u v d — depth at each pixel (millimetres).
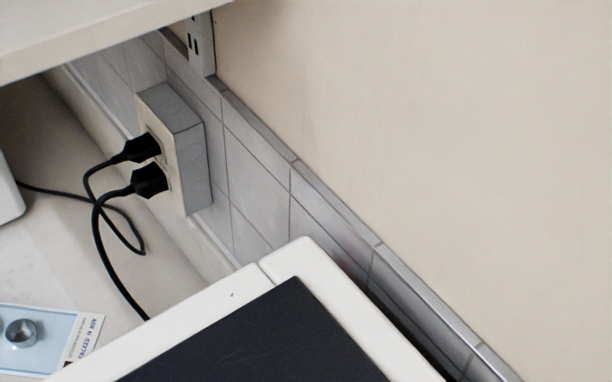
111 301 839
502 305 411
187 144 646
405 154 419
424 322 478
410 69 378
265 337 424
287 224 594
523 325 404
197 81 607
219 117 604
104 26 363
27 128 1011
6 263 863
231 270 756
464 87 350
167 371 406
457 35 336
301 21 443
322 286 458
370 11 382
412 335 502
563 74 296
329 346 423
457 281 439
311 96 478
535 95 314
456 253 425
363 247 500
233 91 579
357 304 451
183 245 866
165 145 649
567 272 352
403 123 406
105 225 909
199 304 444
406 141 412
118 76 792
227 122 595
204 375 406
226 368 410
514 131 336
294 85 490
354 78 425
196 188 696
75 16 359
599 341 357
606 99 284
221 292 451
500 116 339
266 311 436
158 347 423
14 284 845
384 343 435
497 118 341
